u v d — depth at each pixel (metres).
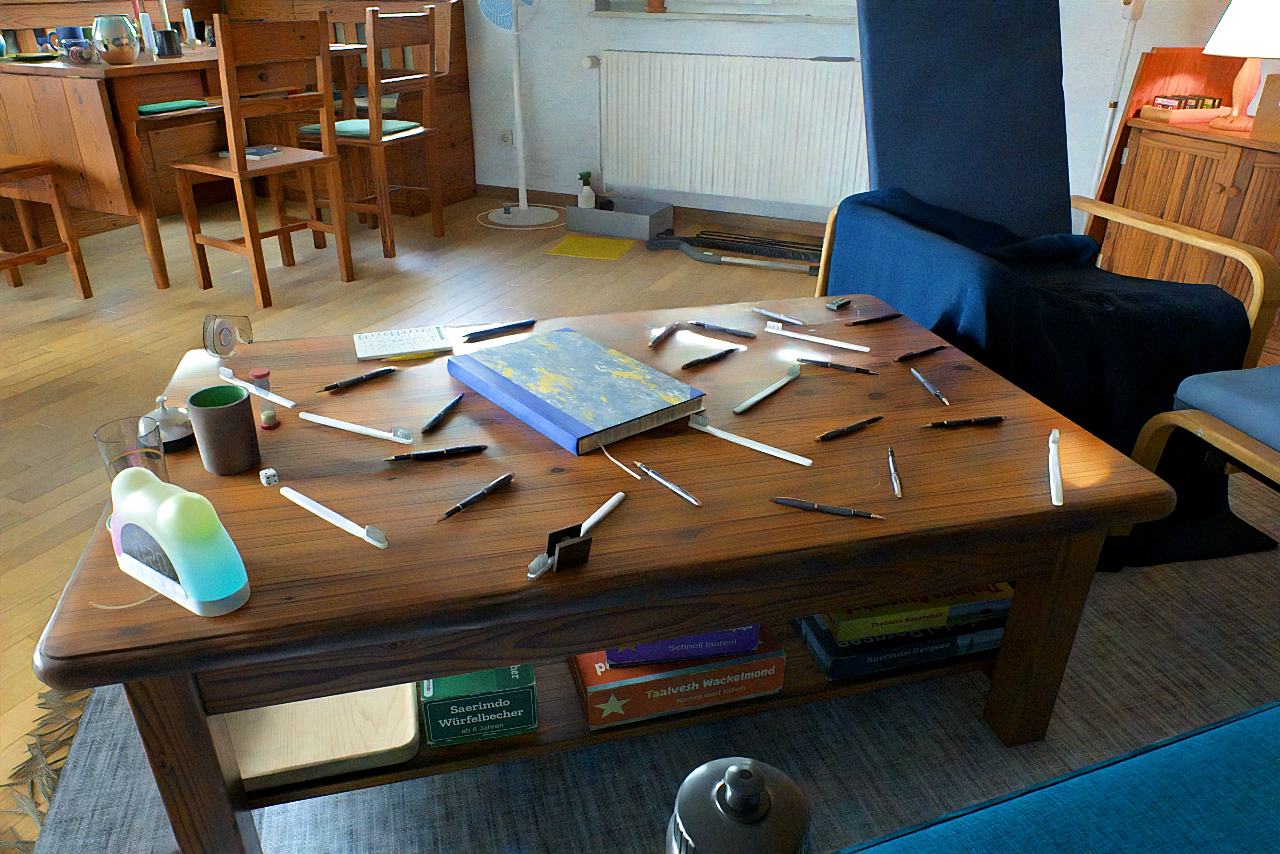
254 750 1.097
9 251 3.100
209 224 3.978
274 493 1.030
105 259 3.473
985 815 0.650
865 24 2.085
